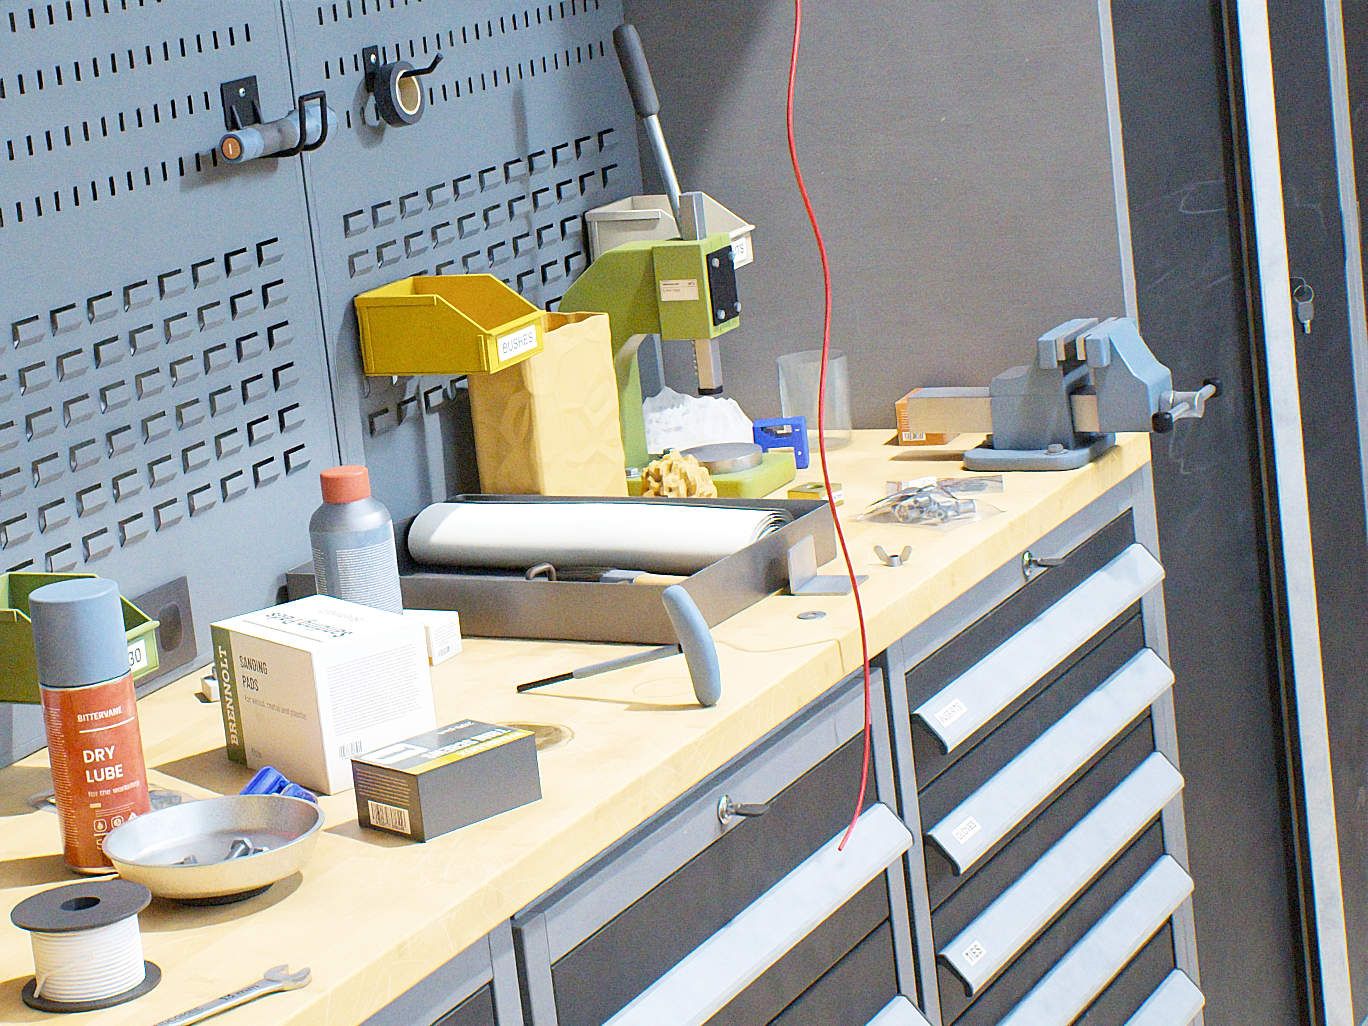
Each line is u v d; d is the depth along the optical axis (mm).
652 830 2514
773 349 3625
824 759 2776
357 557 2711
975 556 3024
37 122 2752
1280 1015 3787
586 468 3271
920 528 3112
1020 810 3060
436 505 3204
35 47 2752
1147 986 3421
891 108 3500
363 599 2717
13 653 2570
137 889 2168
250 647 2570
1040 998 3137
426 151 3276
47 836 2501
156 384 2875
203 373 2945
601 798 2421
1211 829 3602
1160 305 3505
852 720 2819
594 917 2426
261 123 3015
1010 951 3029
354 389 3155
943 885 2977
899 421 3474
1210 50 3661
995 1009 3073
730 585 2876
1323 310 3997
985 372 3506
